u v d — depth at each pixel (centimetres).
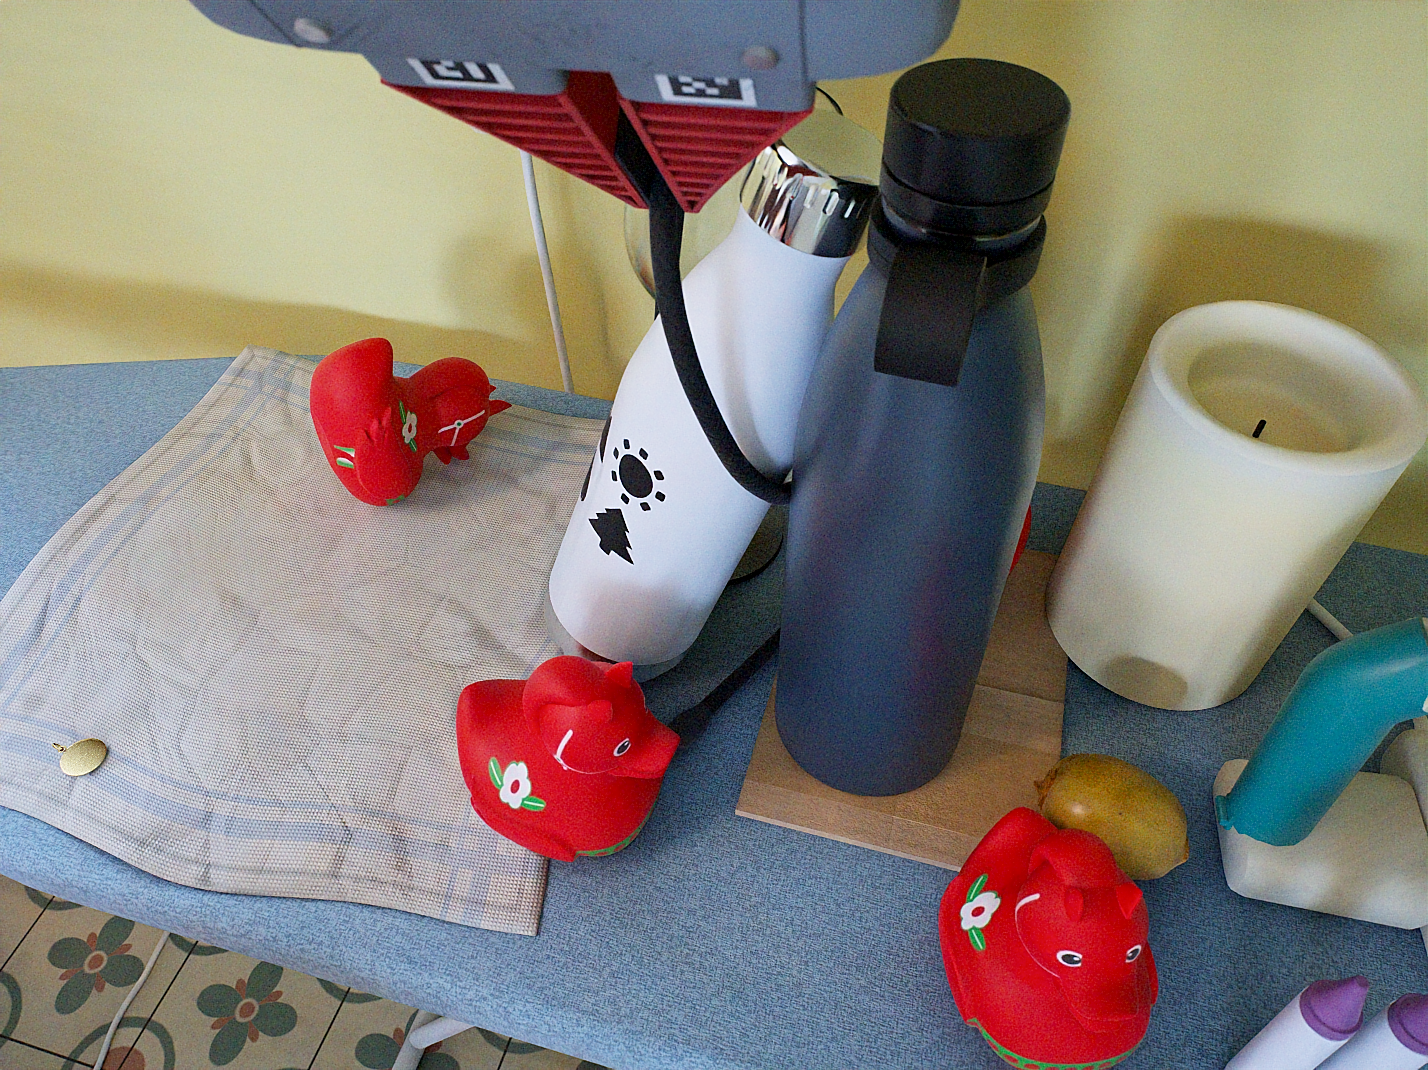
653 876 43.5
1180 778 46.6
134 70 61.8
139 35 60.1
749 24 16.4
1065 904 34.1
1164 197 50.8
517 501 57.6
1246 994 40.4
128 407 62.8
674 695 49.4
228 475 58.8
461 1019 41.4
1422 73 44.4
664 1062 39.1
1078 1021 34.4
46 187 70.2
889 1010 40.0
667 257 30.0
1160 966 41.1
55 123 66.2
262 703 48.7
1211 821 45.2
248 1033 123.6
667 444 37.8
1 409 62.6
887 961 41.2
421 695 49.2
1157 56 46.7
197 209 67.9
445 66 20.9
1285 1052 34.2
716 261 35.5
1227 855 42.8
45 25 61.3
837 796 45.5
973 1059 38.9
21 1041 122.9
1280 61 45.5
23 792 45.9
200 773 46.3
